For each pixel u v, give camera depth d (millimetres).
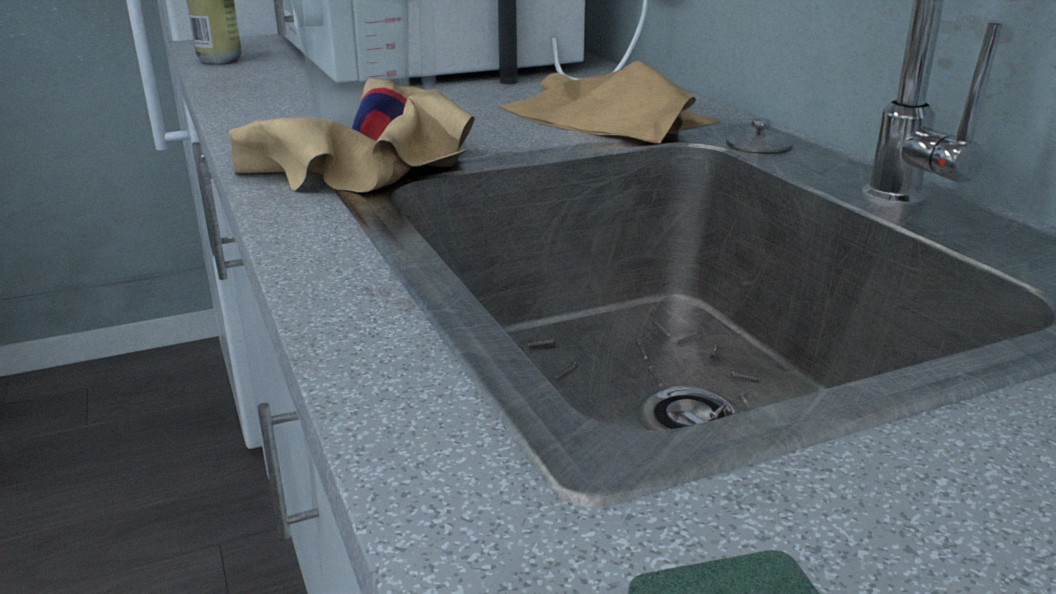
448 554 374
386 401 481
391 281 622
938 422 463
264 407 885
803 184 807
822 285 797
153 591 1596
